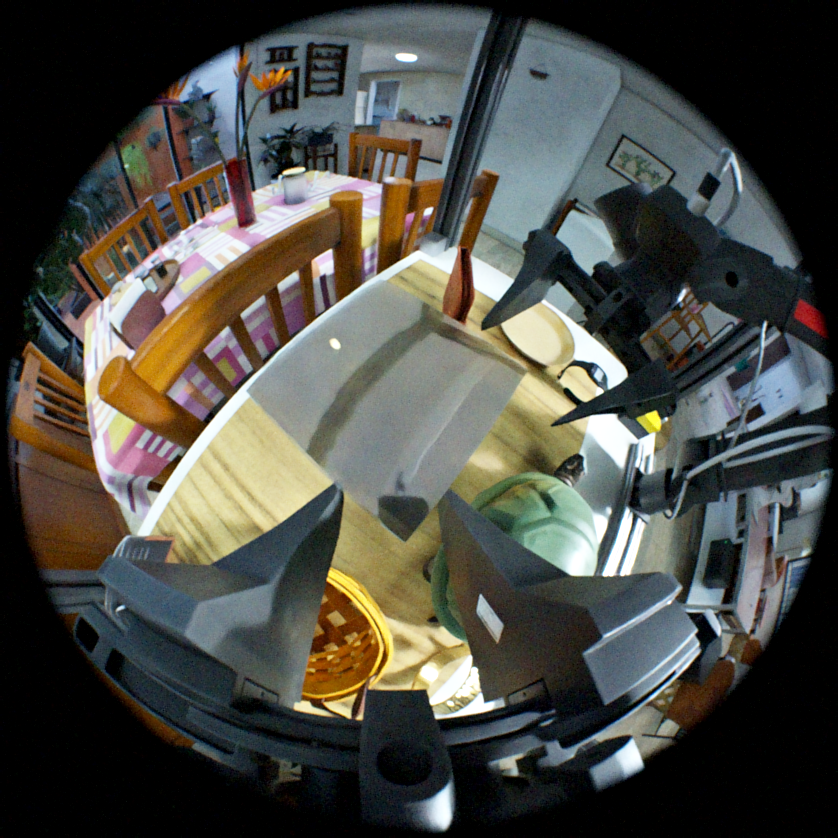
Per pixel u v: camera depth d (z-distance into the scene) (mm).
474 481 281
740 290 61
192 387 464
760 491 629
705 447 178
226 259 563
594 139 988
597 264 125
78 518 354
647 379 110
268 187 825
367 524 246
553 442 317
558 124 875
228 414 263
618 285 124
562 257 136
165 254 563
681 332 1838
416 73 1807
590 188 1486
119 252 425
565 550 144
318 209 726
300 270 352
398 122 2871
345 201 295
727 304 80
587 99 516
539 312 403
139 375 171
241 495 231
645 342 2095
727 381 2875
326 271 630
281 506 236
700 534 1286
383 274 393
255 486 238
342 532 239
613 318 138
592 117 647
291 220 678
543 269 139
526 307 174
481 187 544
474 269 440
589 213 1469
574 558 141
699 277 88
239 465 243
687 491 178
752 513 638
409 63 1306
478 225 699
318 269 601
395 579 228
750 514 632
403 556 239
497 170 1569
